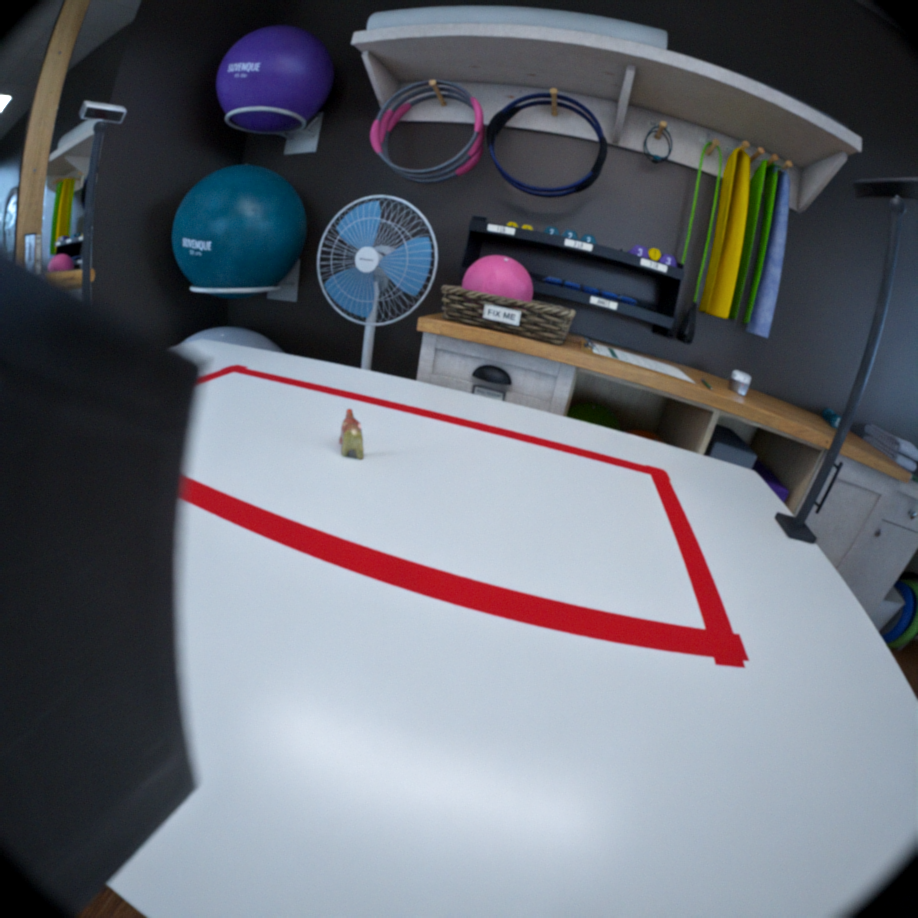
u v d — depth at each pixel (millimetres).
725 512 493
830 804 114
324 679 208
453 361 1016
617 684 232
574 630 277
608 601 311
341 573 295
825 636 268
